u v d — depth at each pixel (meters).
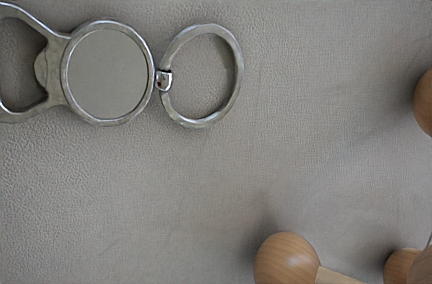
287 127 0.155
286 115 0.152
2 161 0.117
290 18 0.135
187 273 0.167
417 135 0.189
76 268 0.144
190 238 0.160
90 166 0.129
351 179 0.184
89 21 0.107
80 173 0.128
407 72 0.168
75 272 0.144
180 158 0.141
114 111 0.118
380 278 0.232
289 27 0.136
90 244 0.142
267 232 0.176
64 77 0.108
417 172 0.202
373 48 0.155
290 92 0.148
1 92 0.109
